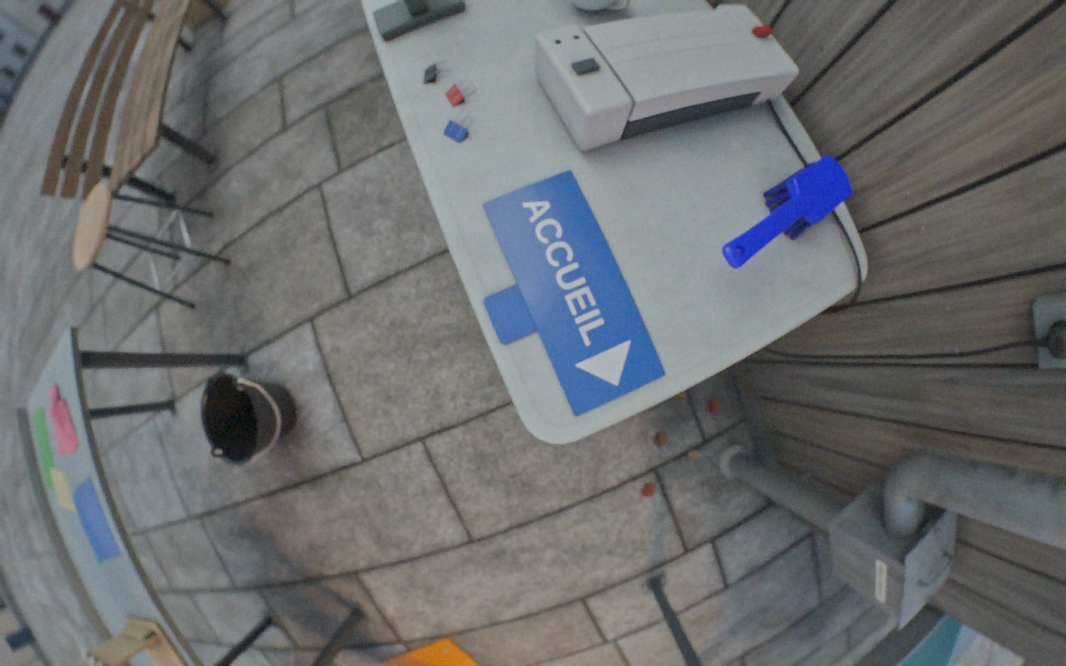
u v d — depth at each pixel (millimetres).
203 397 890
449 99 445
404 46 455
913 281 370
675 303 425
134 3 660
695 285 426
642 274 427
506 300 422
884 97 289
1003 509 151
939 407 358
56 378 378
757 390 1000
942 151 240
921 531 325
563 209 429
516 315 421
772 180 437
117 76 712
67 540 341
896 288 409
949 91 187
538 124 442
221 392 959
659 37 358
